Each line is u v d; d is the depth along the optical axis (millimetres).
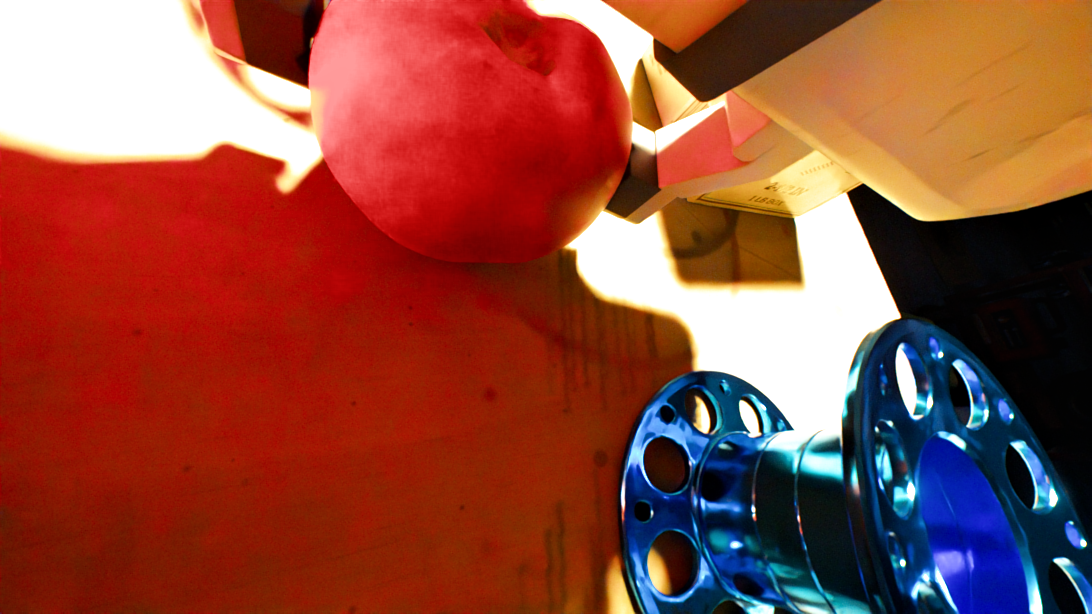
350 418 85
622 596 99
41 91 79
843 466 61
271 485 75
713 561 104
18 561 59
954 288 2430
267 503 74
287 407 80
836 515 79
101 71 85
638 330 131
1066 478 2233
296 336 85
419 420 91
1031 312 1806
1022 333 1807
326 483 79
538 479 99
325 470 80
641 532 103
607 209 102
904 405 75
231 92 96
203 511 70
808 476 87
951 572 91
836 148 69
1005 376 1773
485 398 100
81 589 61
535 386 107
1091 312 1520
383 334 93
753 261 177
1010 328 1842
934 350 89
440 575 83
